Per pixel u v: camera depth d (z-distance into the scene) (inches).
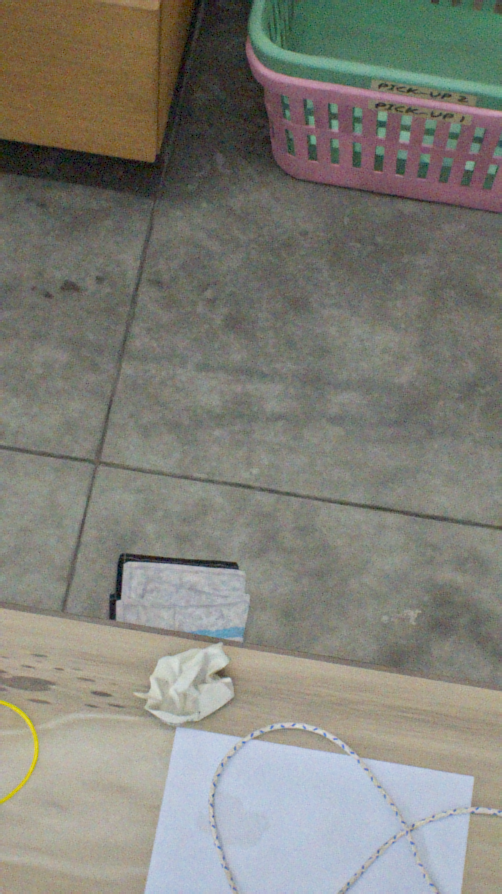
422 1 122.01
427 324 115.02
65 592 105.92
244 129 121.36
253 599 106.02
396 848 60.94
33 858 60.34
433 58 122.63
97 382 112.16
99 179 119.05
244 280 115.96
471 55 122.88
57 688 63.06
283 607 105.87
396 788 61.88
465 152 114.33
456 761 62.45
